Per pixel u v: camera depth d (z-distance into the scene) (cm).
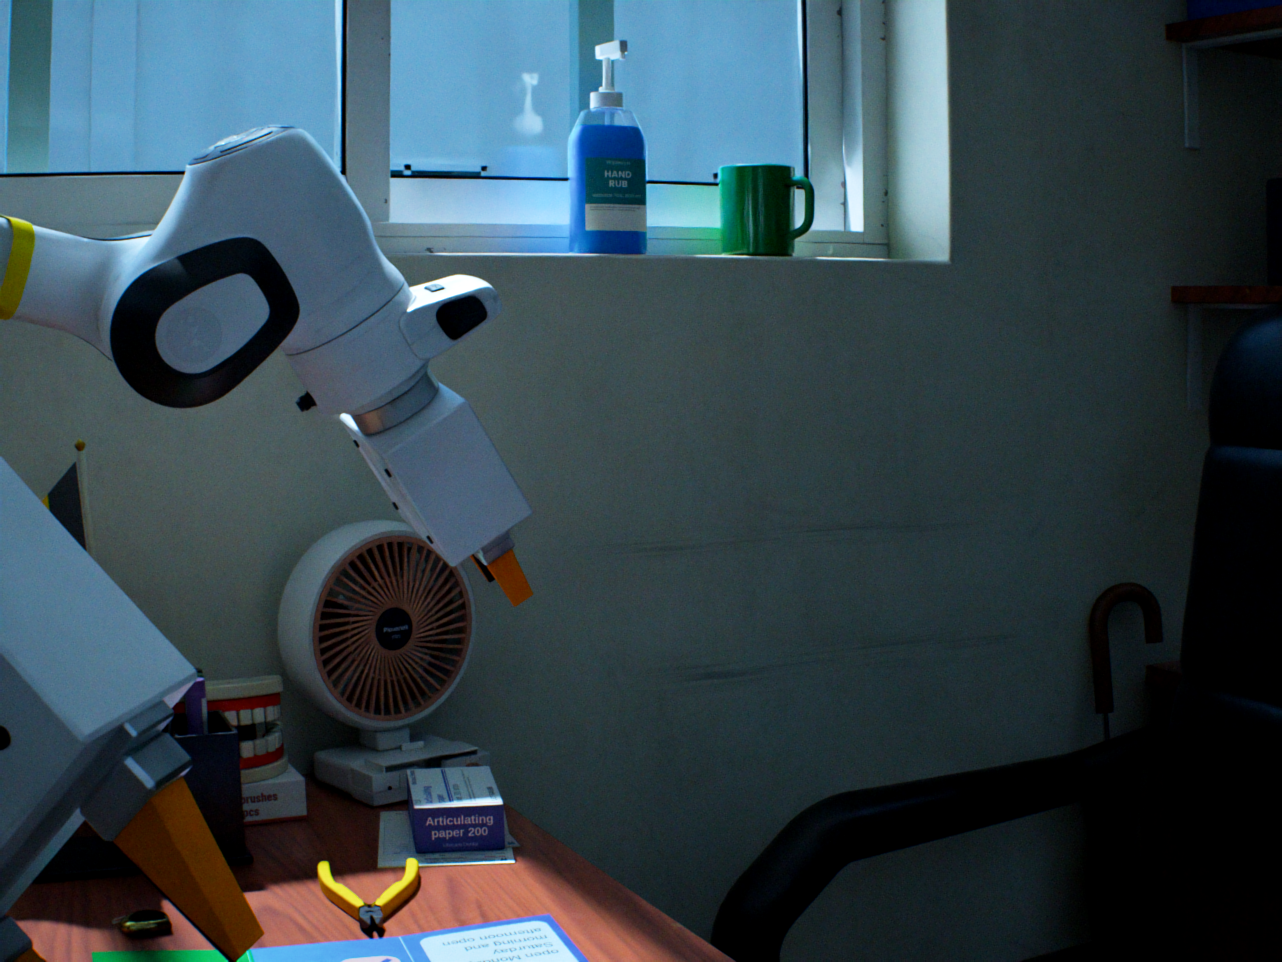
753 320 169.1
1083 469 189.9
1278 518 150.7
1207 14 187.4
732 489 169.9
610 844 167.6
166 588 145.8
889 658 180.3
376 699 148.9
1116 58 187.2
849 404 175.0
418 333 100.8
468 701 159.5
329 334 98.6
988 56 179.1
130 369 94.2
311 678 142.1
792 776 176.3
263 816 135.4
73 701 37.9
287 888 119.5
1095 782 166.8
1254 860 150.1
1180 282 194.3
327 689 142.9
